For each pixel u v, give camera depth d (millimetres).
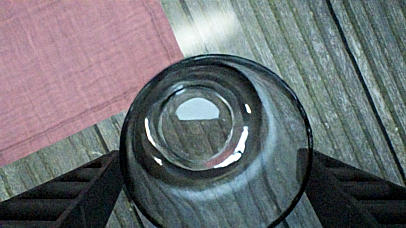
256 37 230
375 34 231
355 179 119
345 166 123
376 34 231
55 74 226
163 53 228
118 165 143
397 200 96
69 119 228
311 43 230
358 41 231
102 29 226
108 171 129
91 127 230
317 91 232
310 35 230
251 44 230
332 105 232
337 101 232
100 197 119
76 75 227
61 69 226
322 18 230
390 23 231
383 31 231
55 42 226
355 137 234
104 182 123
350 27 231
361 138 234
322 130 233
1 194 230
